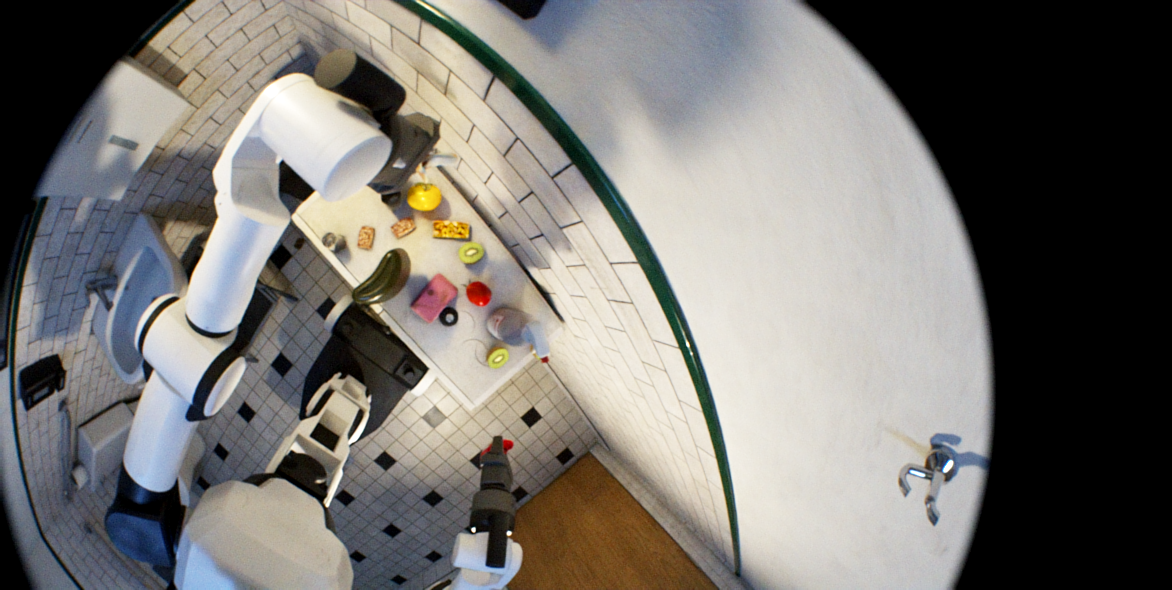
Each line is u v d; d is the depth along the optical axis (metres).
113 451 0.708
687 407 0.513
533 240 0.575
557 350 1.172
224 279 0.188
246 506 0.326
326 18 0.209
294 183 0.792
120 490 0.171
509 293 0.750
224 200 0.147
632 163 0.225
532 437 1.906
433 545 2.042
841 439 0.177
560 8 0.100
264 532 0.314
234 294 0.206
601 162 0.257
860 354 0.120
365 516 1.839
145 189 0.335
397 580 2.105
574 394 1.587
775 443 0.308
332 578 0.339
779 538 0.413
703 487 0.707
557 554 1.589
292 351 1.410
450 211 0.650
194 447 1.277
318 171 0.148
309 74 0.512
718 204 0.179
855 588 0.171
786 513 0.352
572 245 0.462
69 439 0.353
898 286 0.058
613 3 0.073
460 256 0.663
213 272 0.178
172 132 0.272
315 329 1.407
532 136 0.298
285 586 0.286
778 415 0.275
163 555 0.203
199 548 0.228
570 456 2.029
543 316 0.790
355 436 0.946
